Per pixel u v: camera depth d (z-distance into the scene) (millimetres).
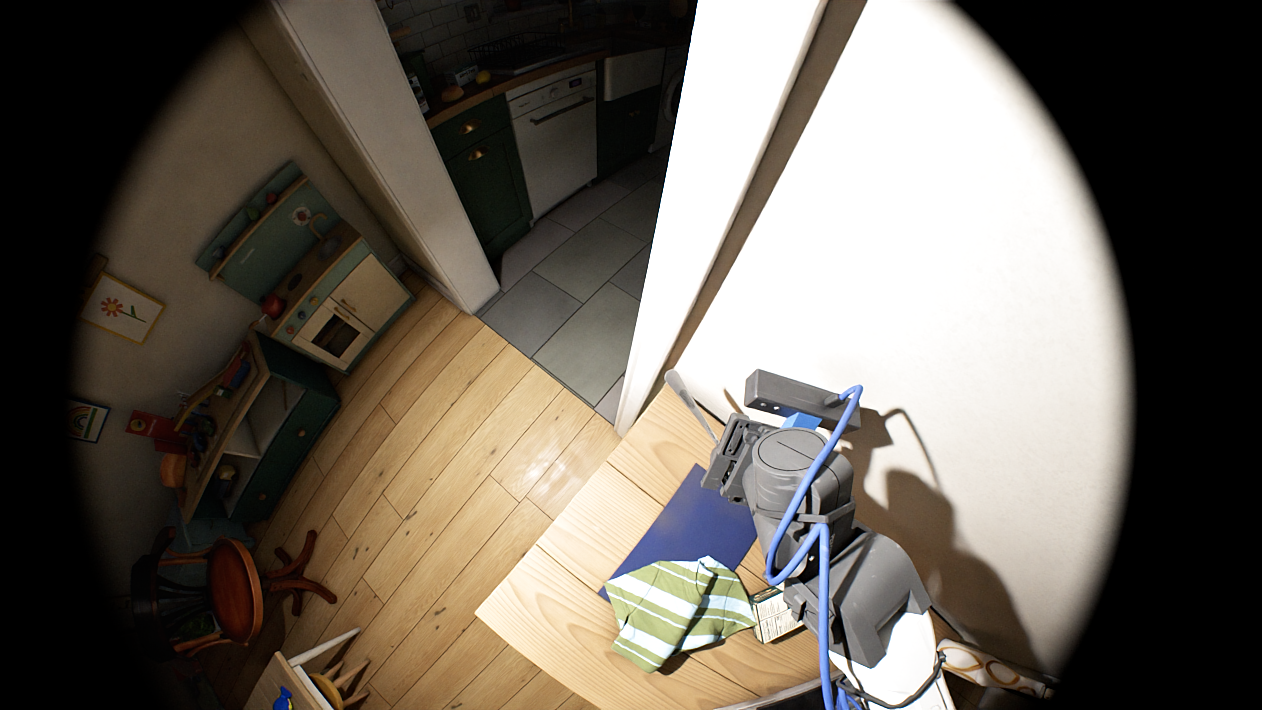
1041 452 102
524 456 1273
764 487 181
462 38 779
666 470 493
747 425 282
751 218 200
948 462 197
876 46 55
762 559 445
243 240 639
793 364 298
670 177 202
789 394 230
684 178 196
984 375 125
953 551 256
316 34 228
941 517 246
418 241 936
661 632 386
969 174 67
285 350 1112
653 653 373
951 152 67
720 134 142
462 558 1146
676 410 521
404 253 1463
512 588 438
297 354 1214
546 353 1405
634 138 1594
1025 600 161
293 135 605
